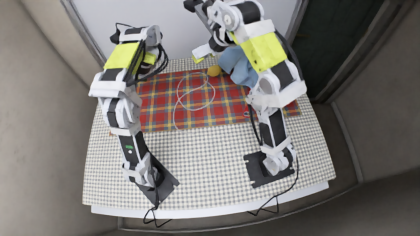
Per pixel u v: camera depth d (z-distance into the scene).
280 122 0.388
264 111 0.353
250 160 0.552
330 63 1.199
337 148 1.417
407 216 0.232
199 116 0.657
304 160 0.545
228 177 0.534
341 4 0.674
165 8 0.570
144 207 0.483
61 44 0.647
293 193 0.491
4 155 0.318
